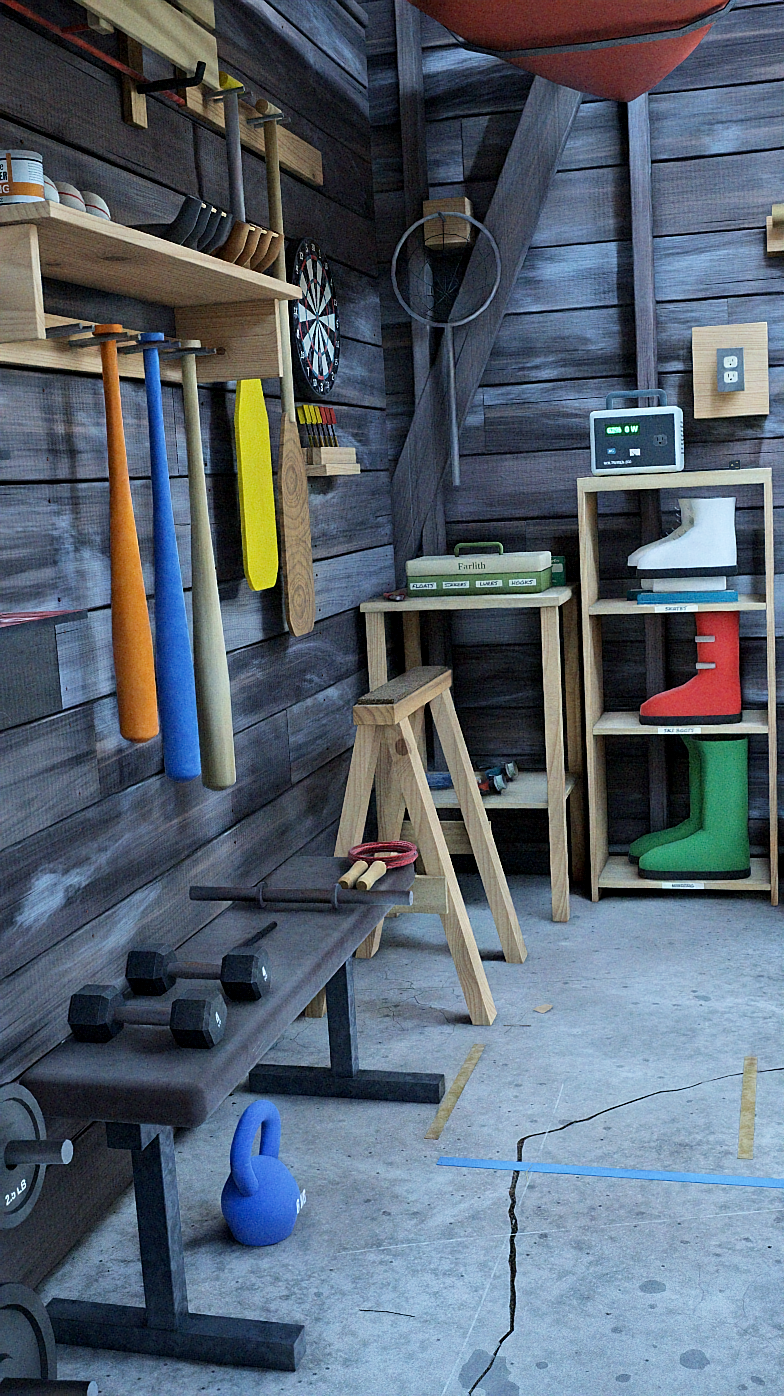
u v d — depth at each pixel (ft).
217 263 7.440
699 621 12.401
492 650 14.017
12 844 6.939
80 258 6.794
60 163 7.475
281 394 10.215
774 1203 7.490
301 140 11.056
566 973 11.141
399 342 13.768
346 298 12.386
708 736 12.816
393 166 13.513
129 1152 8.097
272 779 10.449
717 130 12.724
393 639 13.732
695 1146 8.179
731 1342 6.314
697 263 12.952
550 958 11.507
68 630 7.500
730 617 12.320
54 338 7.252
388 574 13.580
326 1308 6.770
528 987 10.886
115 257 6.828
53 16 7.404
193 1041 6.214
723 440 13.184
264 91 10.457
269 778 10.389
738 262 12.859
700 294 12.988
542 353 13.437
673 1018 10.104
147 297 8.293
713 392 12.743
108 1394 6.194
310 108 11.514
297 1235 7.454
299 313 10.842
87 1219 7.600
